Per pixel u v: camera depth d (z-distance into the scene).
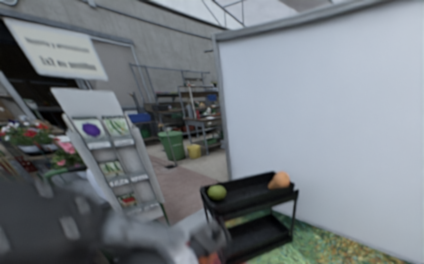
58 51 0.673
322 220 0.987
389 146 0.667
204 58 6.214
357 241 0.905
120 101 4.847
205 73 5.808
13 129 1.828
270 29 0.719
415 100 0.581
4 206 0.110
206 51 6.113
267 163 1.031
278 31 0.712
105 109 0.791
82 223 0.124
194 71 5.898
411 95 0.581
